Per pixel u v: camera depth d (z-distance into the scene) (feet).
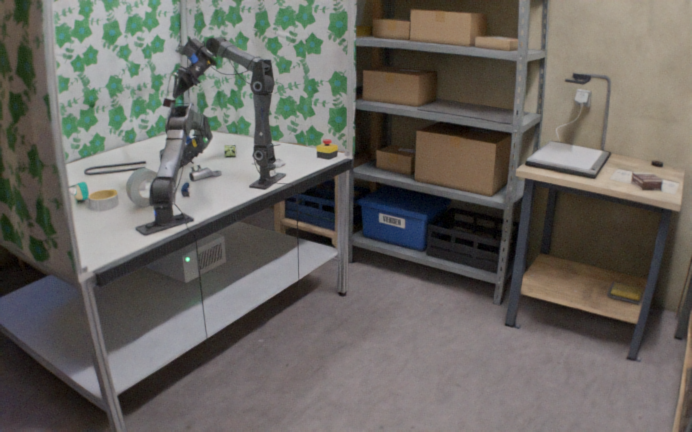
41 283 8.034
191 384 7.231
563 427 6.372
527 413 6.673
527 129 9.350
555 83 8.830
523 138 9.439
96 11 8.229
